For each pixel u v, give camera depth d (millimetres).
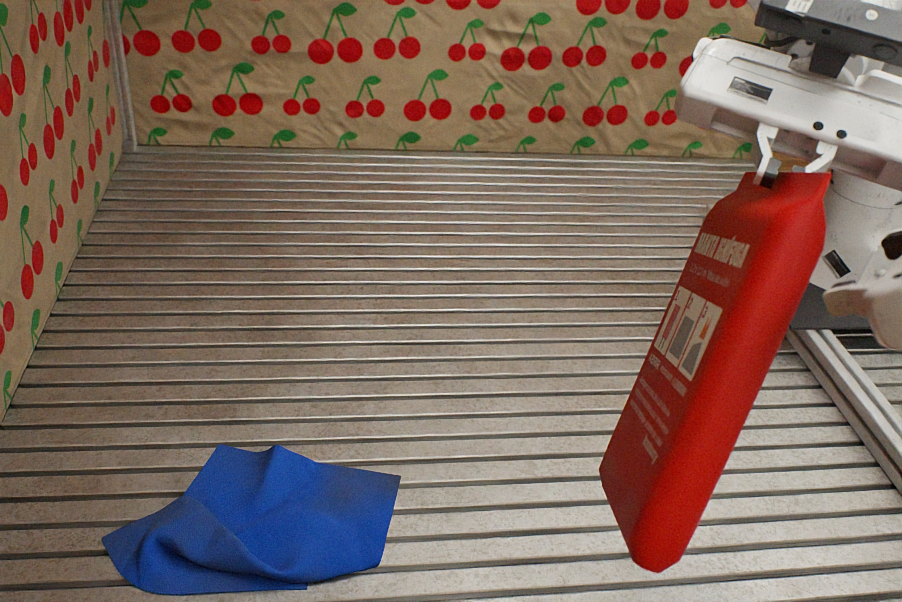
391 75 1517
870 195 1145
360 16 1447
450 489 901
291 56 1472
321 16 1438
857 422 1030
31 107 1024
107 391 980
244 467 899
